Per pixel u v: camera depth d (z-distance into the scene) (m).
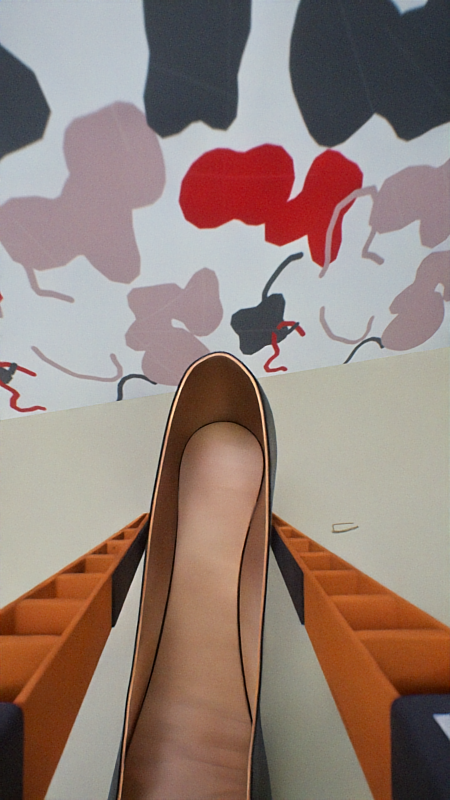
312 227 0.227
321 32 0.154
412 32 0.161
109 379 0.297
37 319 0.236
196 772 0.120
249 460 0.135
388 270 0.270
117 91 0.155
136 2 0.136
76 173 0.175
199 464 0.137
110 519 0.217
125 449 0.268
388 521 0.205
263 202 0.207
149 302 0.245
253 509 0.128
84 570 0.083
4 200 0.178
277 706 0.140
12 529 0.215
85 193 0.183
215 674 0.135
